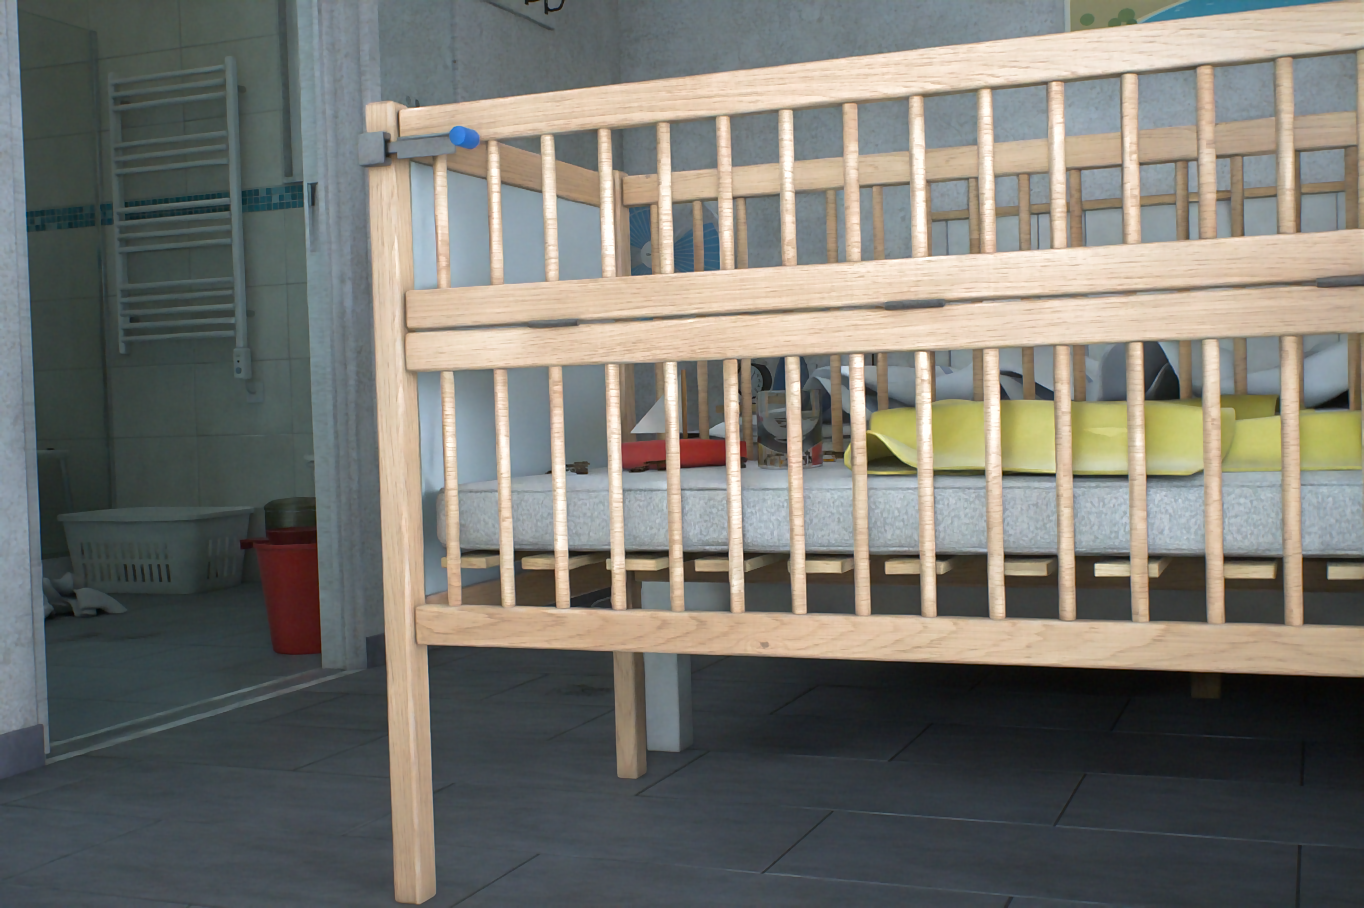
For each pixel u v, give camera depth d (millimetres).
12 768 2508
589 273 2256
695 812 2157
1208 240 1441
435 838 2065
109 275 5540
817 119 4548
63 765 2574
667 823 2104
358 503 3448
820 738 2604
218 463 5396
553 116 1686
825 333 1582
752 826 2077
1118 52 1463
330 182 3402
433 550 1847
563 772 2416
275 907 1796
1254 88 4098
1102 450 1615
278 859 1990
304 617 3669
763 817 2120
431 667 3450
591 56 4587
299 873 1926
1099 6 4229
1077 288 1486
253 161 5289
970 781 2283
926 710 2809
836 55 4519
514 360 1717
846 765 2406
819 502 1623
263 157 5273
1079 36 1476
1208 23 1432
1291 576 1429
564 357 1693
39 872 1965
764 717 2791
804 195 4573
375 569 3495
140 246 5366
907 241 4463
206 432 5409
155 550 5036
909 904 1739
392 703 1785
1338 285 1396
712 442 2010
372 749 2624
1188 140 2027
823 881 1831
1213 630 1453
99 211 5517
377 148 1743
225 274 5351
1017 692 2951
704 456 2002
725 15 4641
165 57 5409
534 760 2505
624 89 1654
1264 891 1746
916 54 1535
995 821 2067
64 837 2128
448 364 1748
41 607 2620
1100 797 2171
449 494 1760
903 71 1540
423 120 1747
